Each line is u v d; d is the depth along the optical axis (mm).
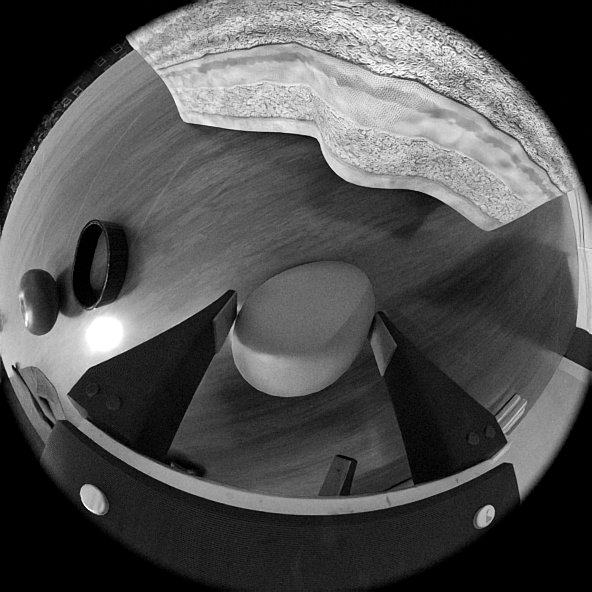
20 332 124
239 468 158
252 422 149
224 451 154
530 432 395
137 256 126
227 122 95
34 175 90
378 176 76
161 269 129
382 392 150
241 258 131
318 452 157
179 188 121
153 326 134
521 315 151
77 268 107
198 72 54
